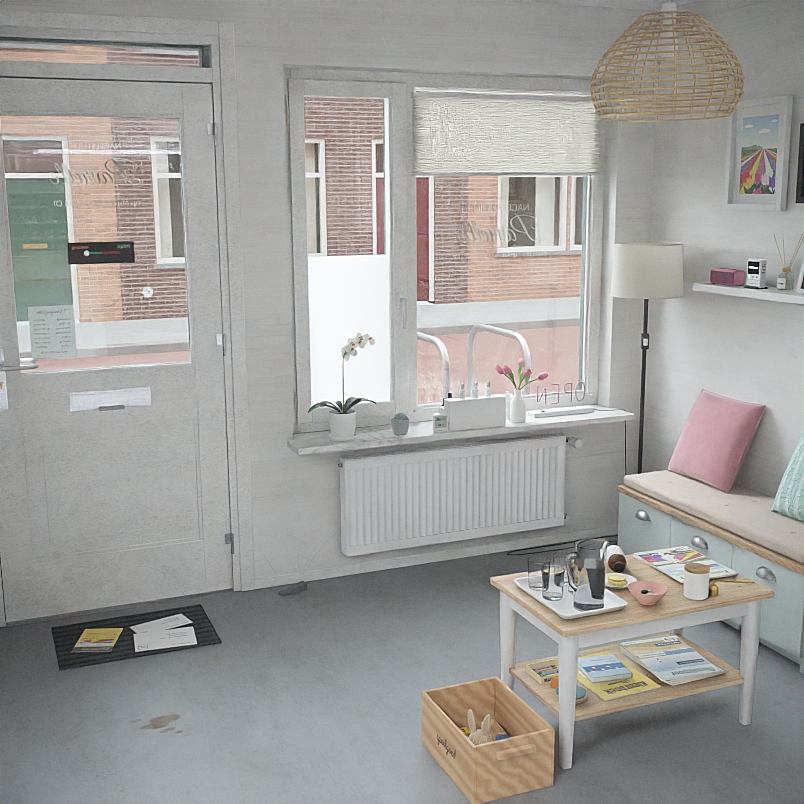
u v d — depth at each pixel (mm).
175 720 3402
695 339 4723
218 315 4256
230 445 4372
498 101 4642
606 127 4890
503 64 4530
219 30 4039
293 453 4486
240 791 2996
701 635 4016
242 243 4237
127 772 3099
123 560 4290
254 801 2946
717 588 3205
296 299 4451
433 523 4702
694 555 3531
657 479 4539
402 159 4519
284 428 4449
